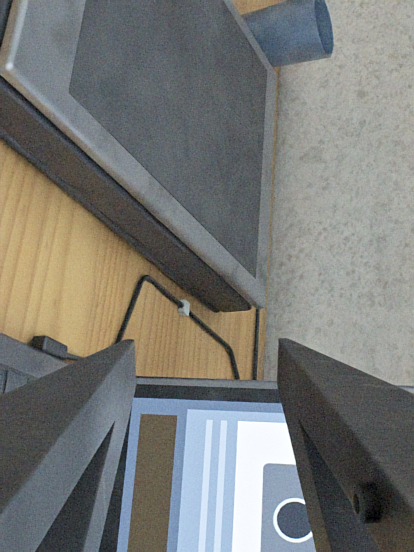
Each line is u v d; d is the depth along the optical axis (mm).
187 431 493
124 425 136
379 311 806
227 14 704
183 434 492
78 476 104
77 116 462
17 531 79
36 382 114
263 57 781
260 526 463
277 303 862
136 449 492
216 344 727
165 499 477
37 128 460
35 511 85
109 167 494
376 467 86
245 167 695
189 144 596
